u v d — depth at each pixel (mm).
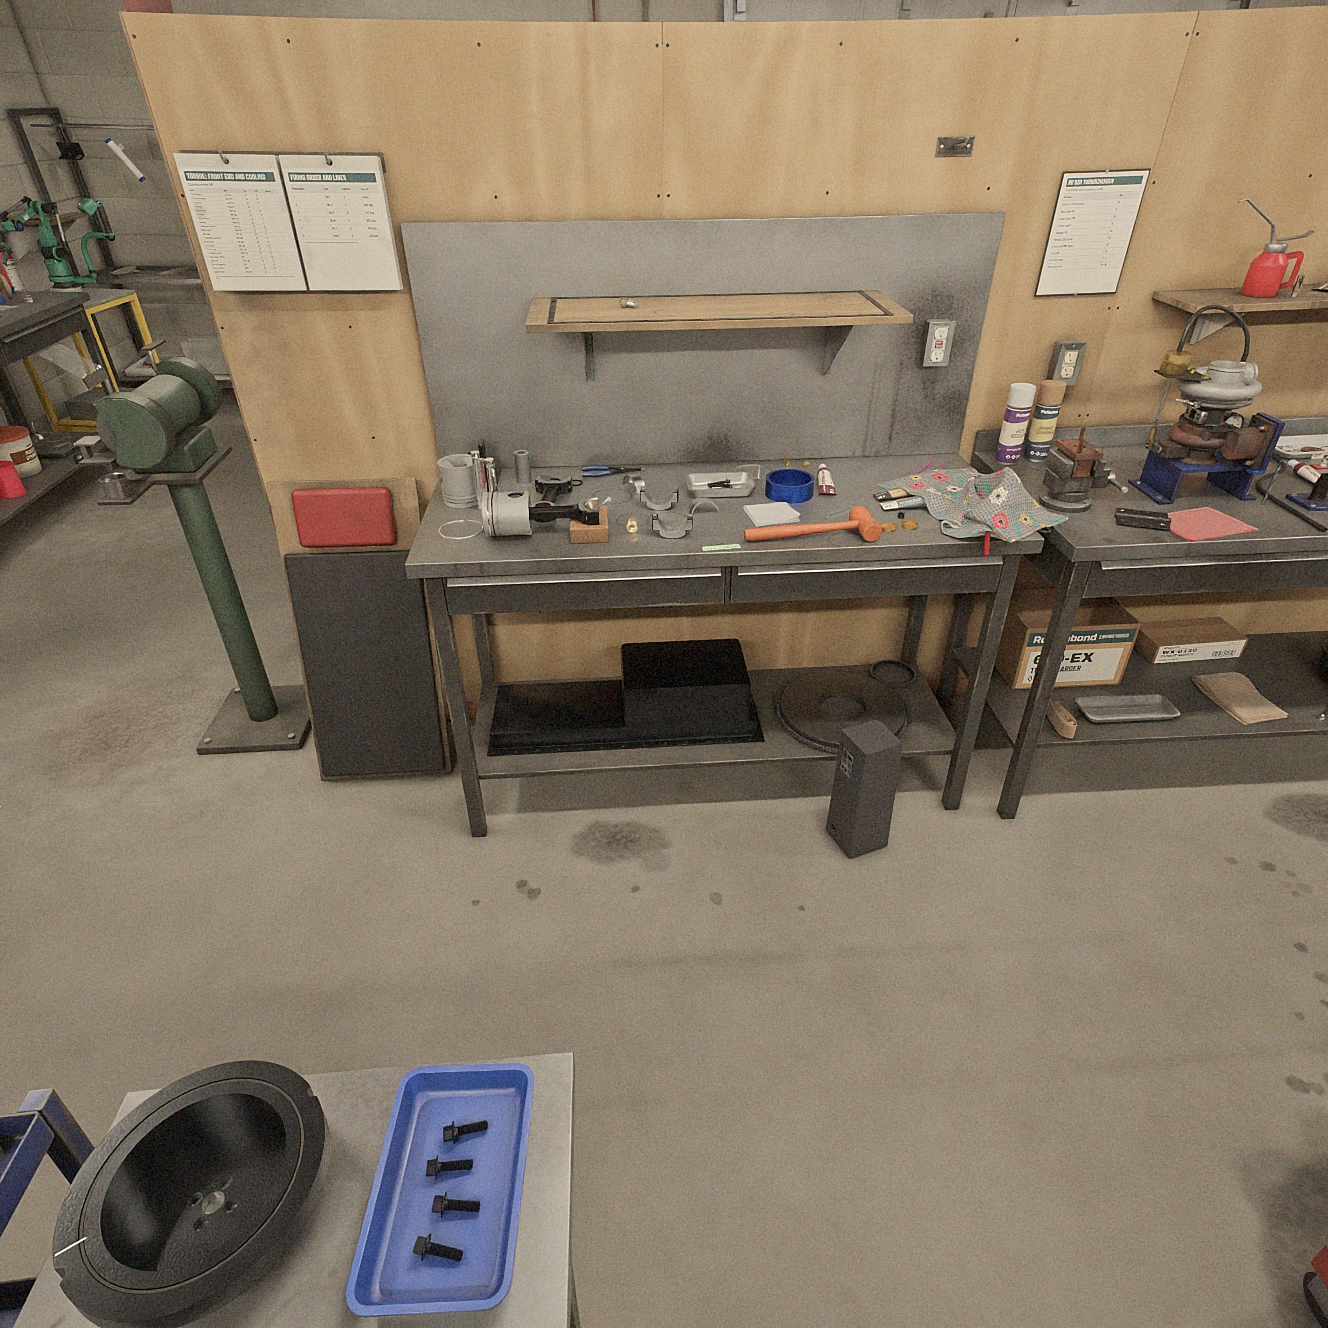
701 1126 1802
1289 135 2177
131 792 2663
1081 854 2431
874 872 2374
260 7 5065
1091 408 2519
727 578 2086
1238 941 2191
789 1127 1800
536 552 2011
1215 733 2481
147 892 2335
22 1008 2053
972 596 2756
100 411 2170
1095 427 2530
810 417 2443
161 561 3948
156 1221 872
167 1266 840
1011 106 2089
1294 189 2245
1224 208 2254
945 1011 2022
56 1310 825
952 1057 1928
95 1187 847
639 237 2156
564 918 2247
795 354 2343
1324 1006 2043
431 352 2269
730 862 2405
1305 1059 1935
